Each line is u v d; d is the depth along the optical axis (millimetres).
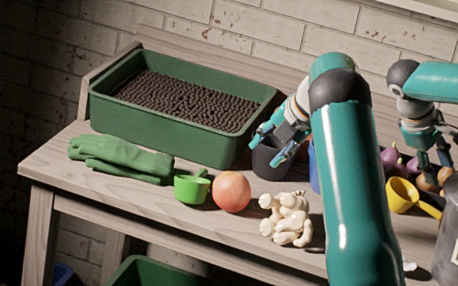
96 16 2594
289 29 2439
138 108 2220
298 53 2453
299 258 1978
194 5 2496
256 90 2453
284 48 2460
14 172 2851
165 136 2237
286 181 2245
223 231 2017
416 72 1826
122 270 2674
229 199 2043
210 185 2170
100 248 2848
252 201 2141
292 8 2418
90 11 2594
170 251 2776
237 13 2467
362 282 1347
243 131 2202
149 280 2748
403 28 2348
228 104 2408
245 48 2493
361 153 1420
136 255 2746
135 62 2487
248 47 2489
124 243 2709
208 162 2230
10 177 2862
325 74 1484
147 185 2125
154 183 2127
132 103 2231
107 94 2357
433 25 2323
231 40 2497
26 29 2674
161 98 2375
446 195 1920
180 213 2050
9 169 2853
